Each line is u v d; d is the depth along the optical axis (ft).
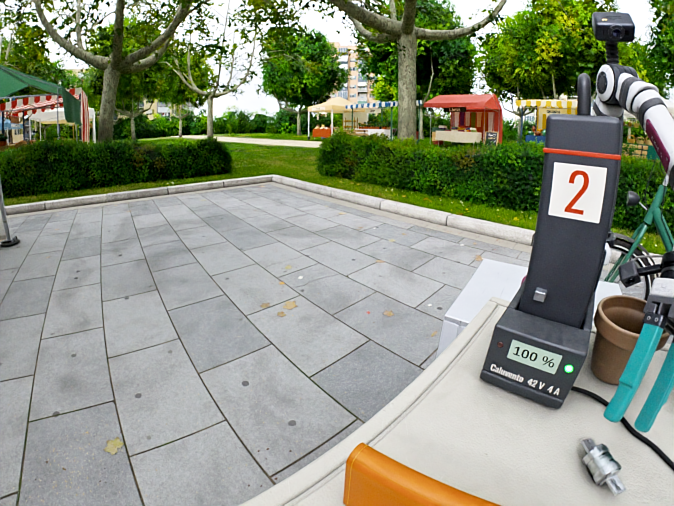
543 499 0.430
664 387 0.475
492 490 0.511
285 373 3.669
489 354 0.972
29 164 10.509
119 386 2.786
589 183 0.827
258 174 19.524
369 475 0.451
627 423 0.555
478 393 0.939
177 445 2.181
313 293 6.000
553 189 0.928
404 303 5.603
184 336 4.196
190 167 17.904
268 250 8.203
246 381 3.429
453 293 5.881
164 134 161.393
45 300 4.090
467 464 0.627
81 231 8.203
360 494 0.475
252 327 4.704
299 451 2.395
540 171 9.964
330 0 17.042
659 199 2.846
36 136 112.196
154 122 156.002
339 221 11.109
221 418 2.722
